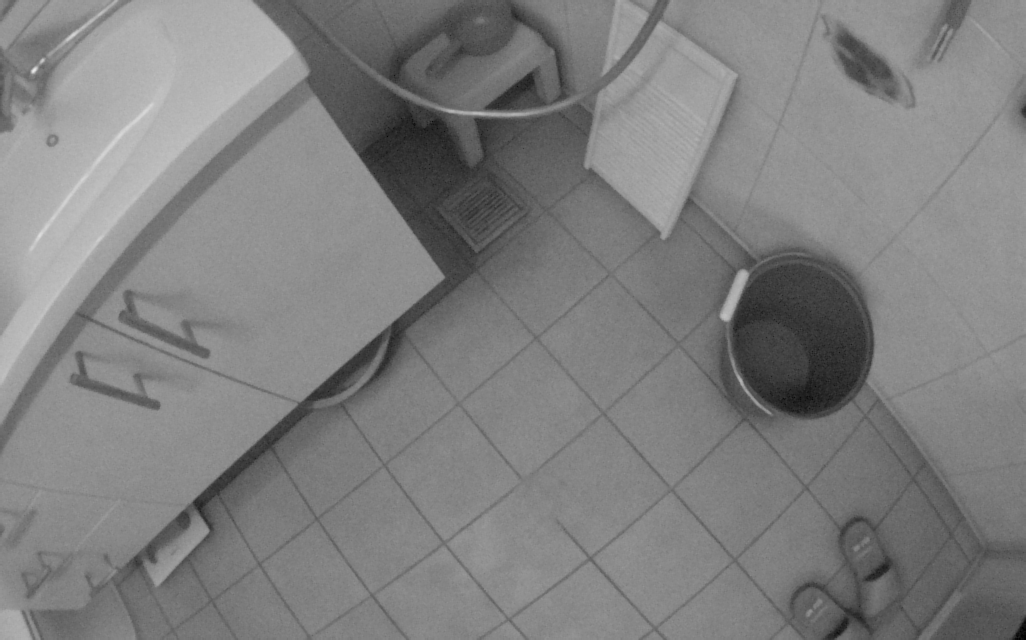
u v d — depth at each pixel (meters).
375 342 1.172
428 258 0.784
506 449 1.062
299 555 1.054
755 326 1.043
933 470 0.867
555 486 1.023
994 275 0.490
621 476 1.008
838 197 0.730
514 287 1.164
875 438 0.924
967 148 0.430
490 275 1.182
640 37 0.569
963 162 0.450
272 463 1.129
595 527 0.985
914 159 0.530
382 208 0.630
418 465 1.080
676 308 1.091
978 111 0.381
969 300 0.564
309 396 1.088
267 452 1.139
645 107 0.948
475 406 1.099
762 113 0.760
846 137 0.627
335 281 0.672
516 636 0.937
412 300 0.843
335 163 0.524
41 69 0.464
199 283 0.505
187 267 0.477
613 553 0.962
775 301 0.965
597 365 1.084
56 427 0.459
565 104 0.726
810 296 0.902
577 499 1.008
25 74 0.447
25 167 0.493
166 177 0.368
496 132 1.296
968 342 0.607
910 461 0.888
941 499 0.840
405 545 1.031
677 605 0.905
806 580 0.865
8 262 0.524
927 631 0.734
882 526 0.861
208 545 1.090
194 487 0.787
